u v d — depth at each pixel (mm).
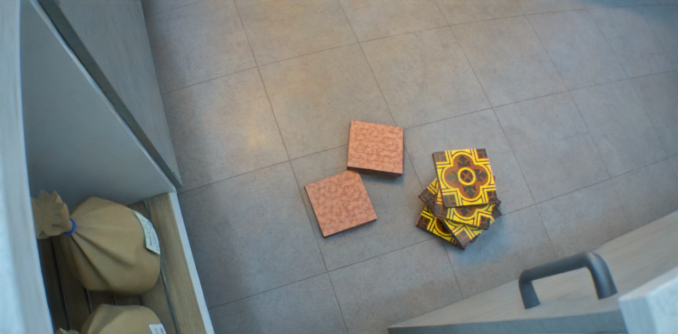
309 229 1144
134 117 697
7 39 259
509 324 418
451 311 790
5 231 216
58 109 577
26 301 217
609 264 522
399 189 1171
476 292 1117
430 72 1252
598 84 1270
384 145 1168
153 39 1263
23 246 231
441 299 1112
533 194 1178
